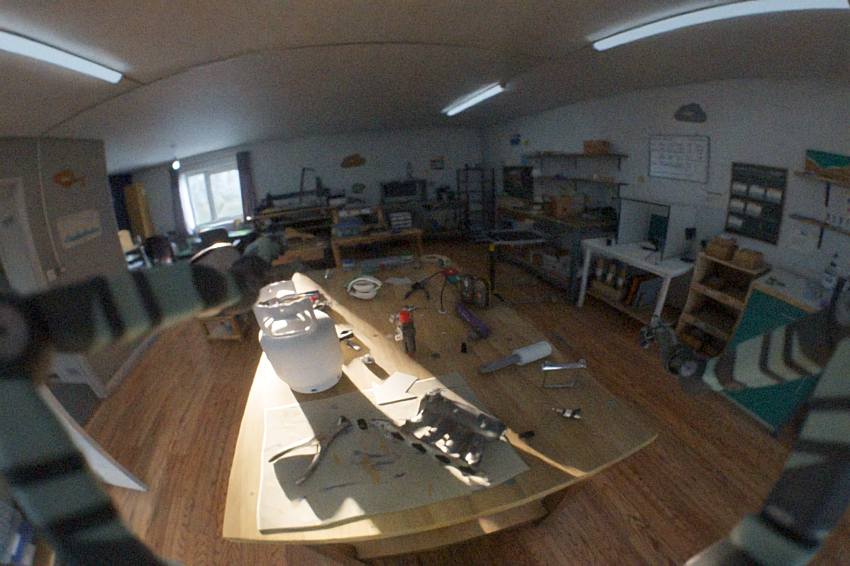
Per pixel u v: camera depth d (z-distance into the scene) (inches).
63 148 40.70
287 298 26.92
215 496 35.14
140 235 152.18
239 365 80.08
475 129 204.44
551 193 148.44
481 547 29.98
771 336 8.36
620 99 87.49
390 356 34.90
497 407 25.70
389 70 73.17
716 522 20.89
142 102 47.71
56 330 3.94
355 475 18.55
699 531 20.93
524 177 152.03
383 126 179.55
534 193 163.40
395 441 21.33
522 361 30.86
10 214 29.99
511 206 146.83
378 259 124.90
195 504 31.70
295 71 62.39
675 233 72.38
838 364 3.58
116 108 42.96
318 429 23.32
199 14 23.14
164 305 8.09
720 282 61.88
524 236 111.26
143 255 142.06
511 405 25.77
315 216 159.44
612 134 98.43
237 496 14.83
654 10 26.51
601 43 44.97
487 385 28.94
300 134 168.61
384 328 41.51
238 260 15.64
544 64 66.65
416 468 19.36
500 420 21.74
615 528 28.44
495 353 34.35
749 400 41.06
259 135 145.13
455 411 22.12
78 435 21.73
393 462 19.98
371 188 203.04
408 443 20.58
